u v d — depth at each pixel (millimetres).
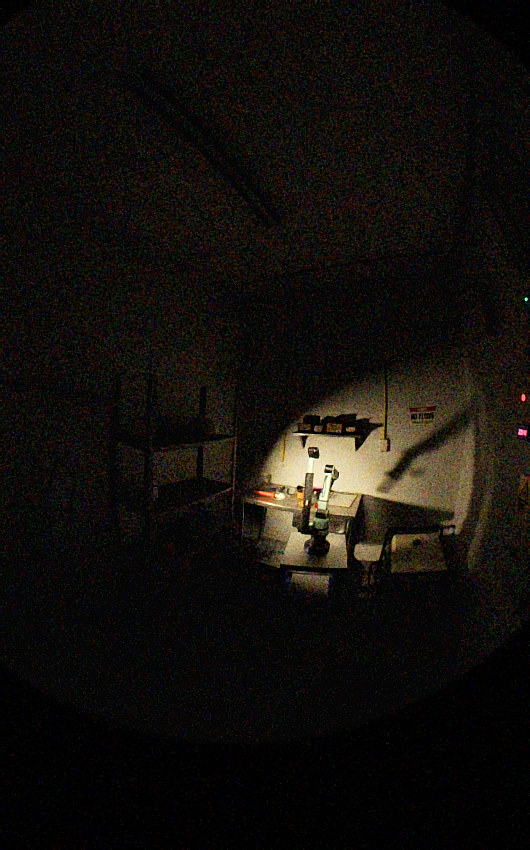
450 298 1713
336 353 2241
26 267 985
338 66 474
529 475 329
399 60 337
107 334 1453
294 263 2082
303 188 1234
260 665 547
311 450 1365
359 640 626
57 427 1098
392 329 1992
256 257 2033
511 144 282
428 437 1616
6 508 700
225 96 694
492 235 776
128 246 1607
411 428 1722
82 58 352
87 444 1242
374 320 2100
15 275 931
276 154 1015
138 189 1254
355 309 2220
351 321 2221
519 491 358
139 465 1540
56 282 1155
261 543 1967
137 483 1360
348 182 1127
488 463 896
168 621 922
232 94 683
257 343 2725
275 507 1698
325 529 1213
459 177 805
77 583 853
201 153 981
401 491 1615
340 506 1575
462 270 1378
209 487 1747
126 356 1568
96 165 1010
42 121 600
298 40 388
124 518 1336
